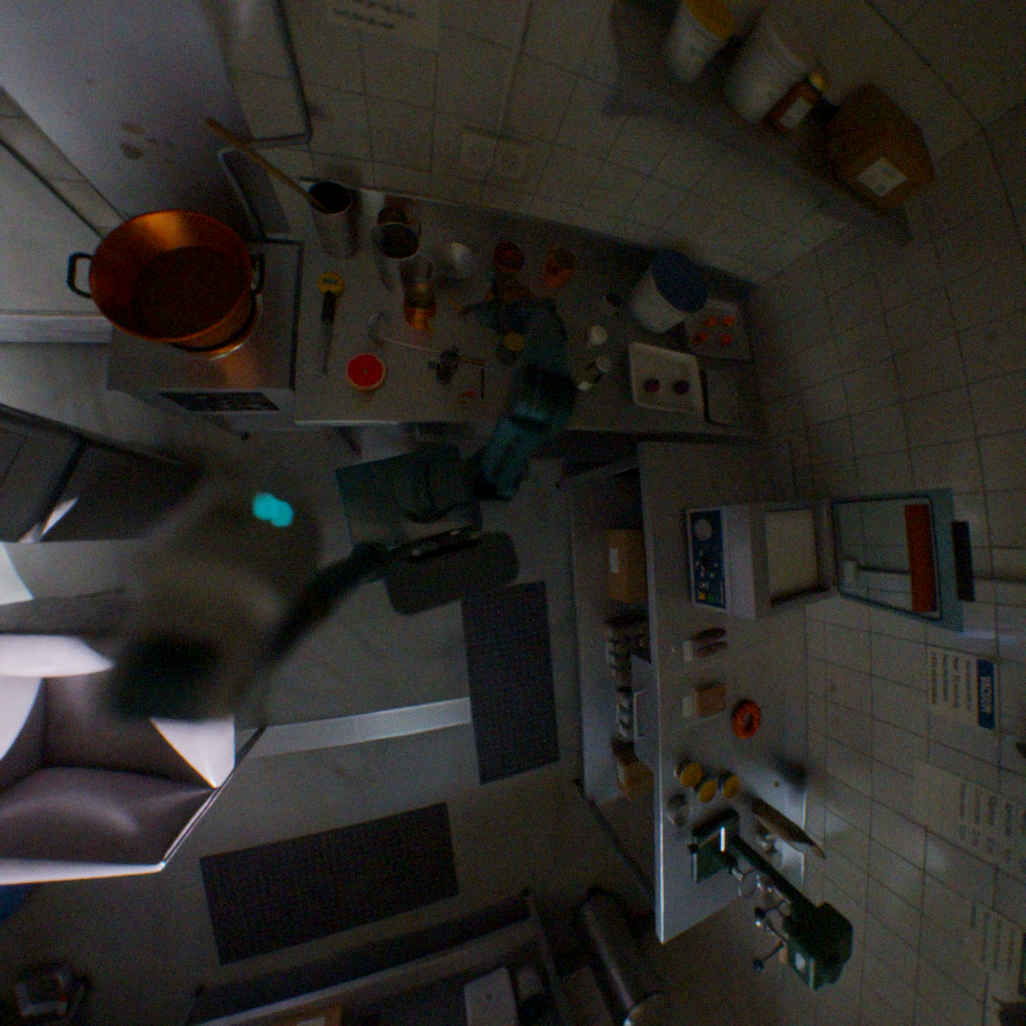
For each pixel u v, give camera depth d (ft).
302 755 4.708
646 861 6.375
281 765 4.600
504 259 3.190
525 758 5.767
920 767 2.747
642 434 6.225
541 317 1.748
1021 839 2.060
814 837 3.665
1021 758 2.124
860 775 3.252
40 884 3.434
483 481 2.083
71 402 4.098
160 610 0.410
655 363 3.827
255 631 0.451
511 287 3.042
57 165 2.037
